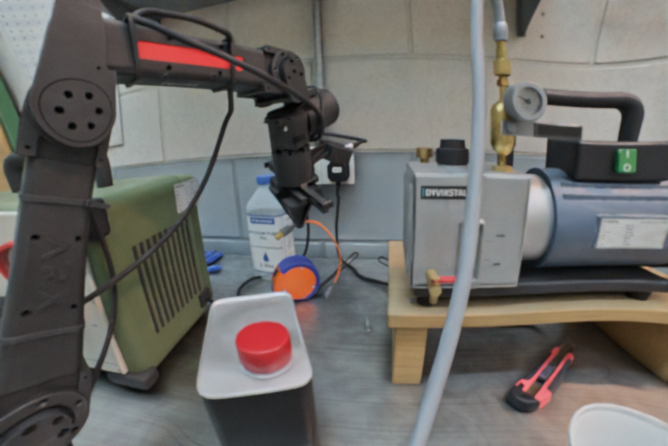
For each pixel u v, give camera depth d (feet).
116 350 1.071
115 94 0.676
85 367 0.736
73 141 0.615
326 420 1.059
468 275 0.613
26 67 2.606
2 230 0.968
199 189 1.185
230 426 0.493
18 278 0.599
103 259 0.986
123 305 1.056
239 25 2.224
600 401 0.984
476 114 0.683
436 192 0.974
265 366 0.512
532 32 1.890
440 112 2.196
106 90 0.656
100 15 0.612
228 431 0.495
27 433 0.624
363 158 2.385
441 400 1.109
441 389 0.554
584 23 1.809
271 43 2.236
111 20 0.671
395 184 2.401
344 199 2.499
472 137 0.684
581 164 0.912
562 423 0.916
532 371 1.175
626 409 0.700
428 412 0.538
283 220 2.112
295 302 1.945
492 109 0.957
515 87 0.815
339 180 2.227
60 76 0.573
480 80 0.687
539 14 1.844
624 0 1.744
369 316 1.761
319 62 2.153
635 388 1.032
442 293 1.096
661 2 1.727
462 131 2.207
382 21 2.067
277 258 2.165
